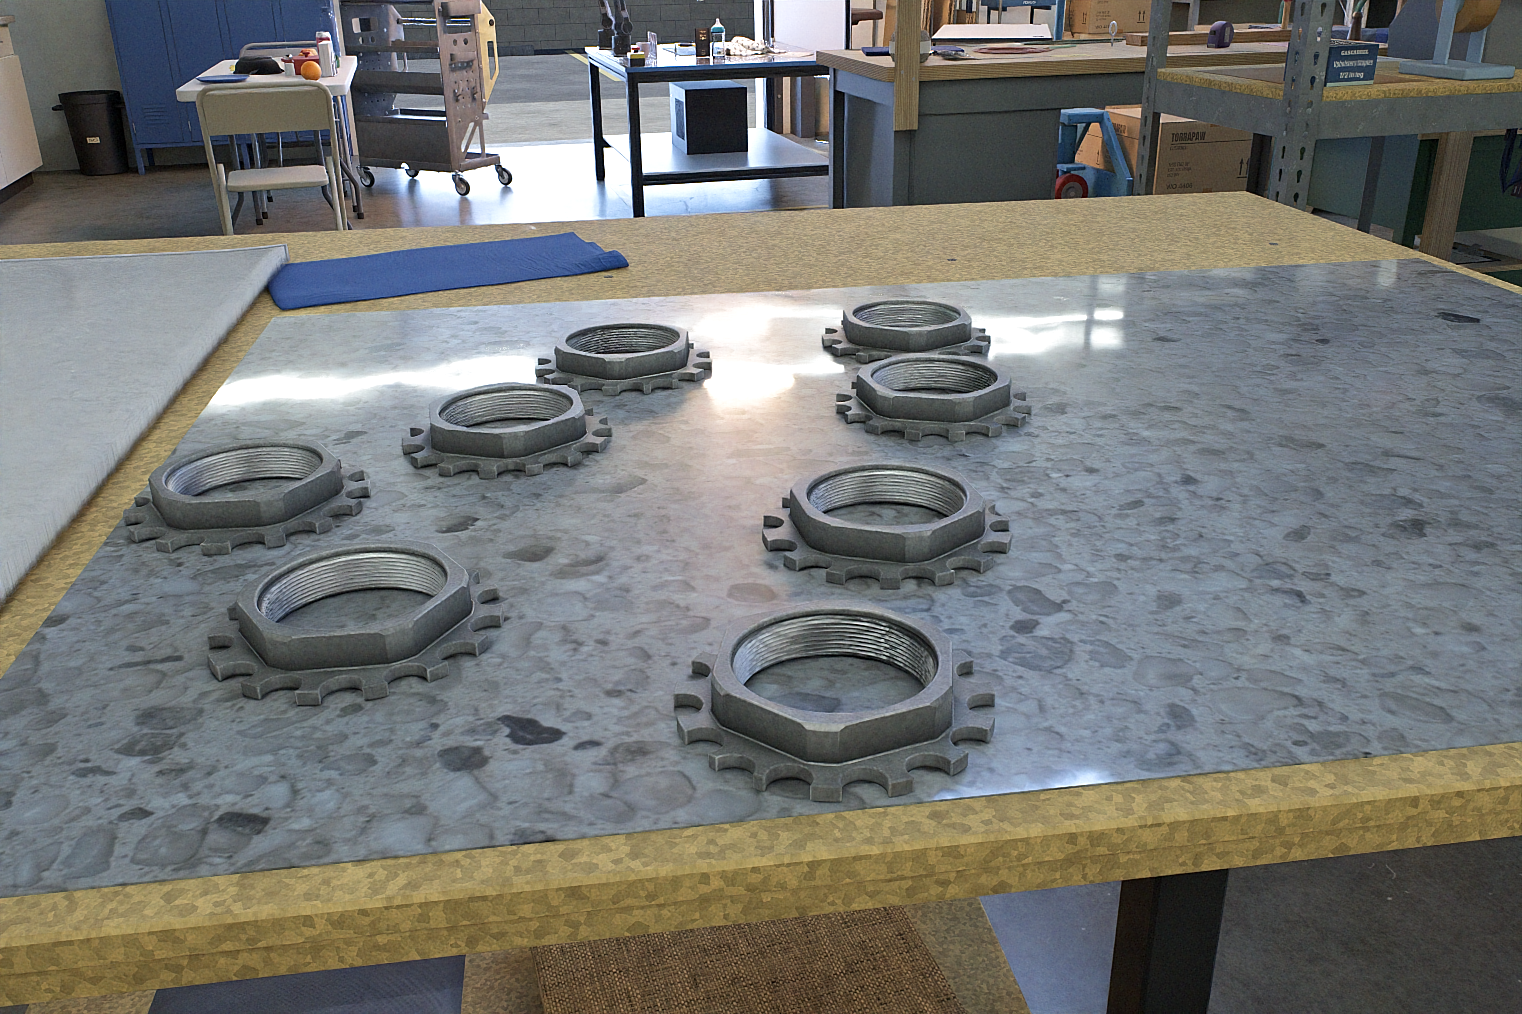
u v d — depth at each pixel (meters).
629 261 1.293
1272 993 1.603
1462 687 0.535
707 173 6.117
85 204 6.865
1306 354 0.965
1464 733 0.504
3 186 6.767
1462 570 0.633
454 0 6.669
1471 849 1.849
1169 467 0.763
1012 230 1.401
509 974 1.300
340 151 6.767
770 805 0.469
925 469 0.705
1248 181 4.460
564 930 0.446
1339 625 0.585
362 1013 1.255
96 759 0.503
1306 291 1.136
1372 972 1.633
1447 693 0.531
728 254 1.315
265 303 1.161
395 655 0.553
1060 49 3.850
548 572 0.648
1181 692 0.535
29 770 0.497
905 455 0.788
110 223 6.363
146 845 0.454
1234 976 1.630
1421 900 1.753
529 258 1.300
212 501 0.679
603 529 0.694
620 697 0.538
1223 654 0.563
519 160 8.052
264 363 0.987
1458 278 1.170
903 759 0.482
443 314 1.111
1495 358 0.948
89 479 0.734
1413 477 0.743
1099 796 0.473
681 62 6.046
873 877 0.452
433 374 0.954
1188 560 0.648
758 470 0.769
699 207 6.501
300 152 8.289
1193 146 5.821
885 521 0.698
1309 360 0.951
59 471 0.734
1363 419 0.833
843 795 0.474
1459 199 3.896
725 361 0.972
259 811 0.471
